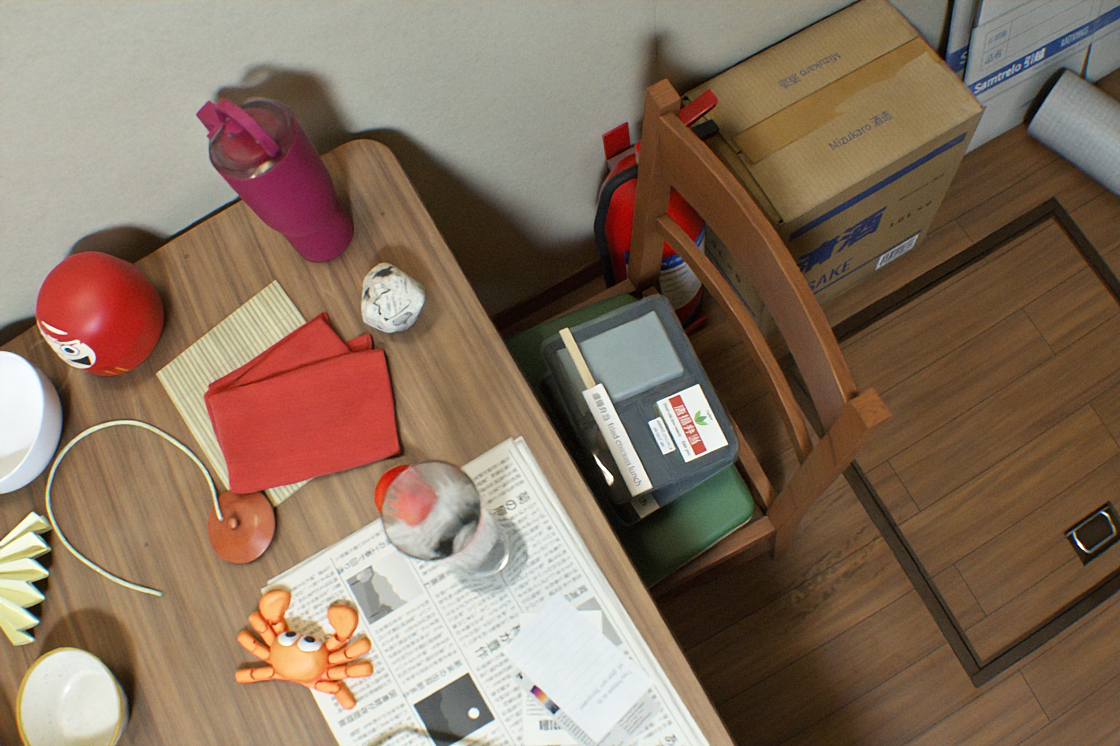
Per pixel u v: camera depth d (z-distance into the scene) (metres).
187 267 1.028
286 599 0.887
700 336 1.674
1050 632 1.434
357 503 0.917
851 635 1.485
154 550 0.933
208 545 0.927
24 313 1.052
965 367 1.587
